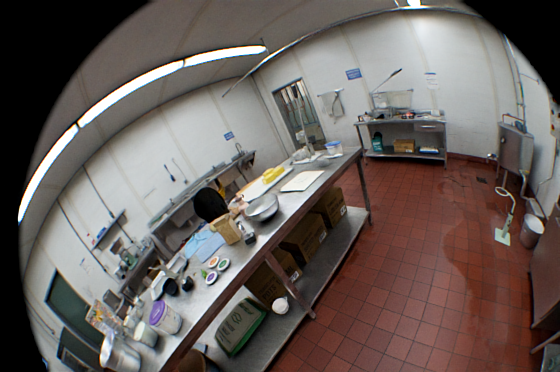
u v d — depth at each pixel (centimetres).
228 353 108.1
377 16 99.0
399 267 139.7
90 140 87.3
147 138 203.6
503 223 111.4
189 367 92.9
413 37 105.6
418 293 116.7
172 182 271.7
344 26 142.5
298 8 82.6
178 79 153.1
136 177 210.9
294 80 287.7
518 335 48.2
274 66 273.1
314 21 125.6
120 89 64.6
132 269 204.8
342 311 132.0
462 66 95.3
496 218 120.0
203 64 154.2
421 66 144.4
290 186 114.6
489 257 102.0
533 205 74.8
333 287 151.1
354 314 126.6
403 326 104.8
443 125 166.8
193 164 295.4
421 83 169.7
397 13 76.0
